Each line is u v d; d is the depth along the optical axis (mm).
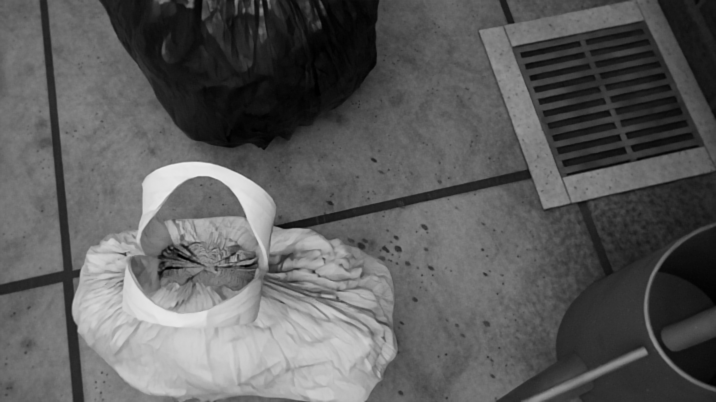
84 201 773
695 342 506
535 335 725
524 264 754
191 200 775
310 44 621
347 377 563
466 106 827
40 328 720
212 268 468
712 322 488
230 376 536
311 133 810
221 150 799
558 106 823
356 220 770
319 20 619
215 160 795
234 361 528
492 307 736
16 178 783
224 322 405
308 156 799
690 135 815
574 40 859
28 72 835
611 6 879
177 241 509
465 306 736
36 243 754
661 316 729
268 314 490
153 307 395
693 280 736
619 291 596
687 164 797
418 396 700
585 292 715
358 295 540
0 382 698
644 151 802
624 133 811
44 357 709
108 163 791
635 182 787
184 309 498
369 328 547
